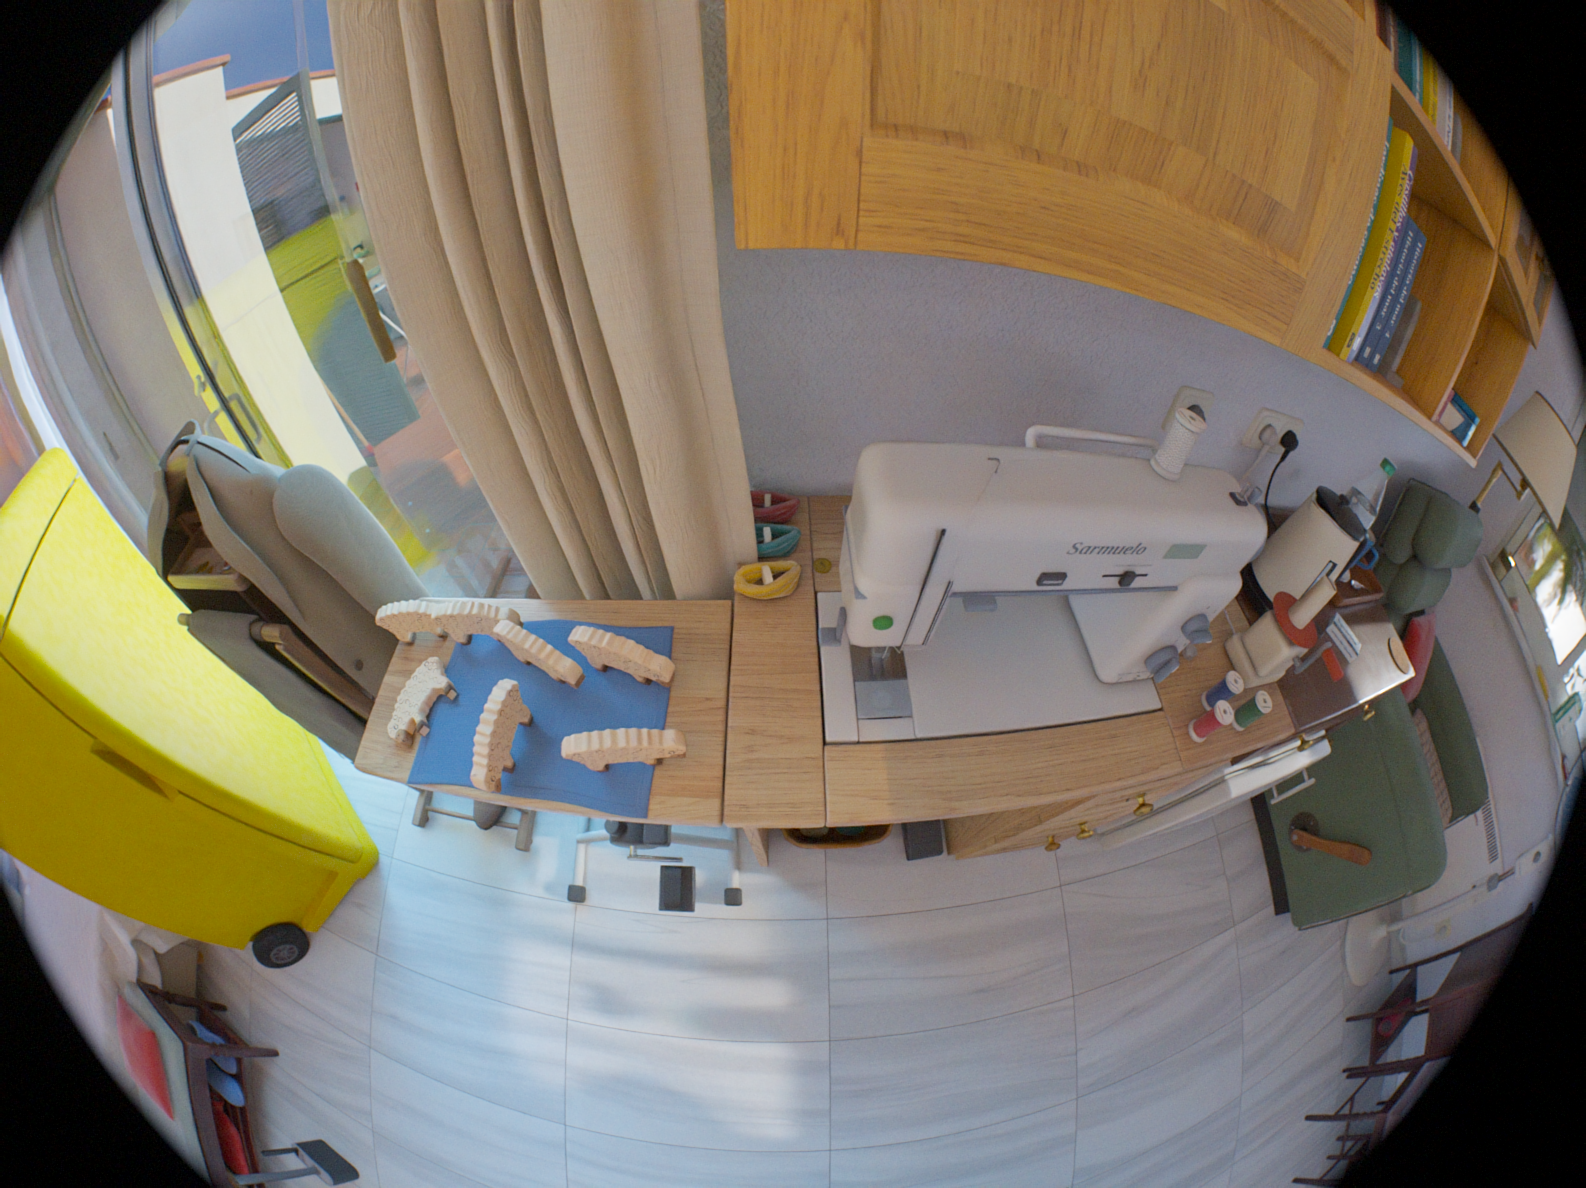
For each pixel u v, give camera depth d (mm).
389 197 237
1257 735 421
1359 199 111
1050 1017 715
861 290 487
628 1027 756
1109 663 467
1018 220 221
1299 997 479
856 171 209
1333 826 599
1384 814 437
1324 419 514
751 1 133
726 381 425
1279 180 142
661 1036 748
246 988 515
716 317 376
